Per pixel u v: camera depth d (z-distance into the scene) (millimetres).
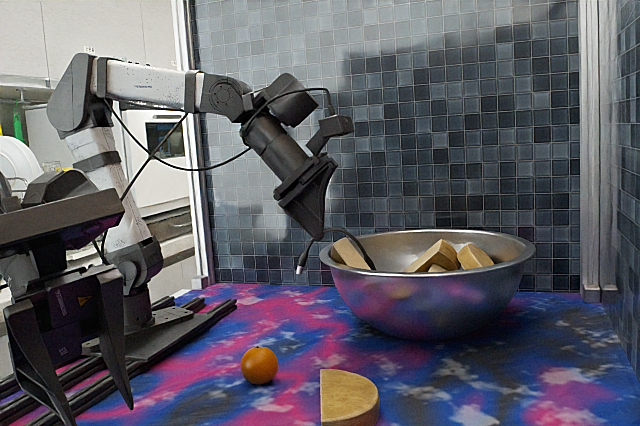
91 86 825
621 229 773
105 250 1971
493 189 1052
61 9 2030
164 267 2048
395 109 1090
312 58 1130
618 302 801
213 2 1184
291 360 815
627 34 696
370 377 740
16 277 485
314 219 833
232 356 844
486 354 786
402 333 796
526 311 952
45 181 519
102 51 2242
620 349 765
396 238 1030
